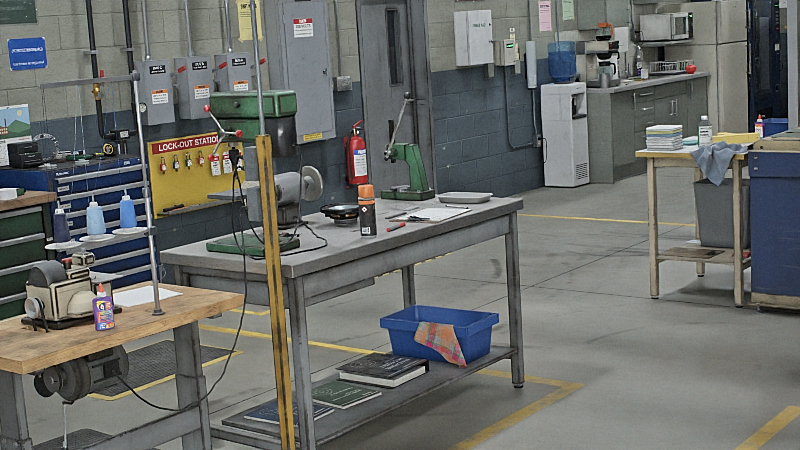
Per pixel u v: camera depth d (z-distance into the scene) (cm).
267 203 412.4
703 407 501.7
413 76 1007.3
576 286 734.4
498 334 636.4
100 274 411.6
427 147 1012.6
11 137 690.9
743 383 529.5
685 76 1249.6
